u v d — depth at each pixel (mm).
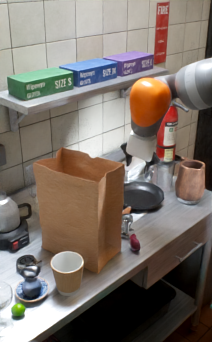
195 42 2219
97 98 1815
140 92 1193
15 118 1501
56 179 1257
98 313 2006
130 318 1977
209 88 1054
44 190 1312
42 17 1465
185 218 1628
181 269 2234
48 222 1366
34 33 1464
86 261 1345
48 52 1538
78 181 1201
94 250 1307
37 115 1603
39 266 1352
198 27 2191
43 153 1695
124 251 1440
